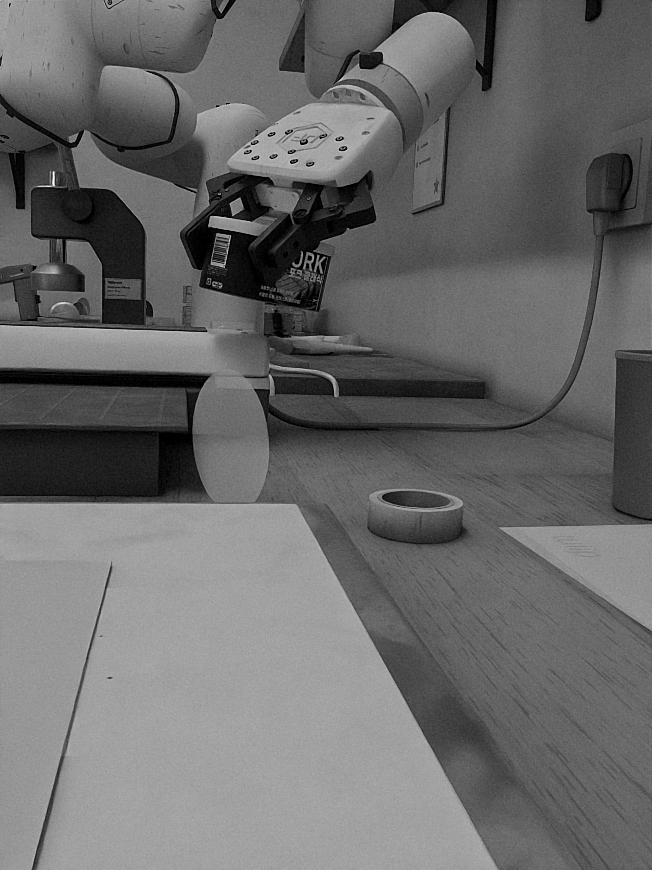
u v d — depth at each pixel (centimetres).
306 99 221.1
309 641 18.0
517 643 25.4
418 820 11.9
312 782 12.7
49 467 40.7
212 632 18.3
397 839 11.4
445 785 12.8
